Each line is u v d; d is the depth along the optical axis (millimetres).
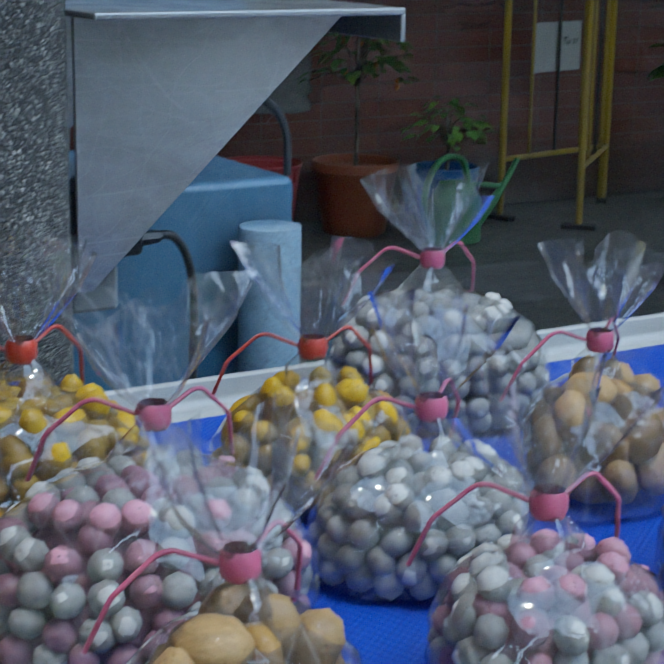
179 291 1656
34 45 1061
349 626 762
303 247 5335
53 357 1122
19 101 1059
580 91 6278
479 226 5451
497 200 5548
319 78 5677
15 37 1048
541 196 6296
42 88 1073
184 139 1176
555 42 5913
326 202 5503
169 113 1165
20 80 1056
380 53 5493
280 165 5496
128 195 1164
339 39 5564
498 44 6032
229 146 5558
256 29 1186
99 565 675
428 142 5971
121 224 1166
